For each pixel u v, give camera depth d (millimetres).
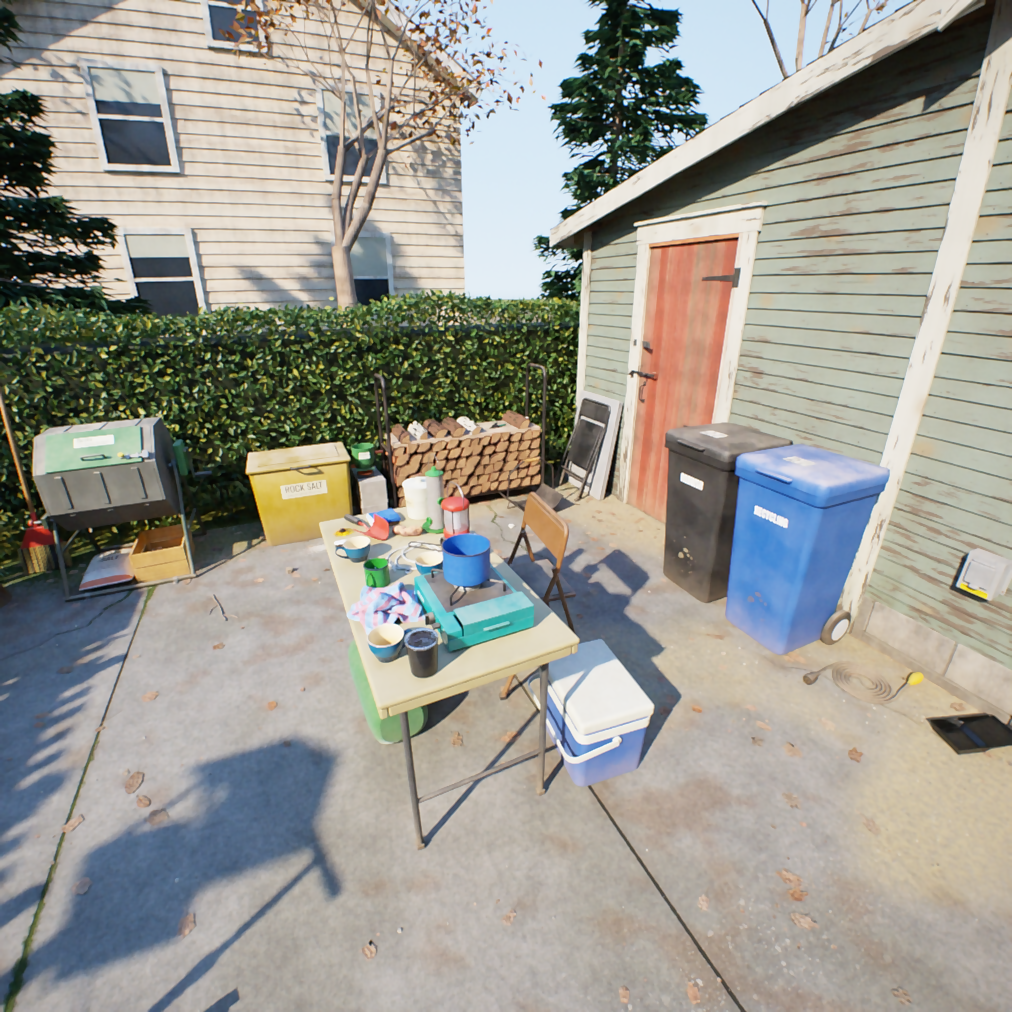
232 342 3535
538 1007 1200
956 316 1939
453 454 3897
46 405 3124
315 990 1227
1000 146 1705
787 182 2478
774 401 2785
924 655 2254
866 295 2245
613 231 3807
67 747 1910
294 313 3562
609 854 1561
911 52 1889
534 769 1857
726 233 2844
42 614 2739
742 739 1972
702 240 3015
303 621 2711
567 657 1954
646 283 3550
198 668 2355
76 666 2349
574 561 3323
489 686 2262
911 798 1706
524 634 1473
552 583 2029
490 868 1523
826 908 1393
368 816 1681
